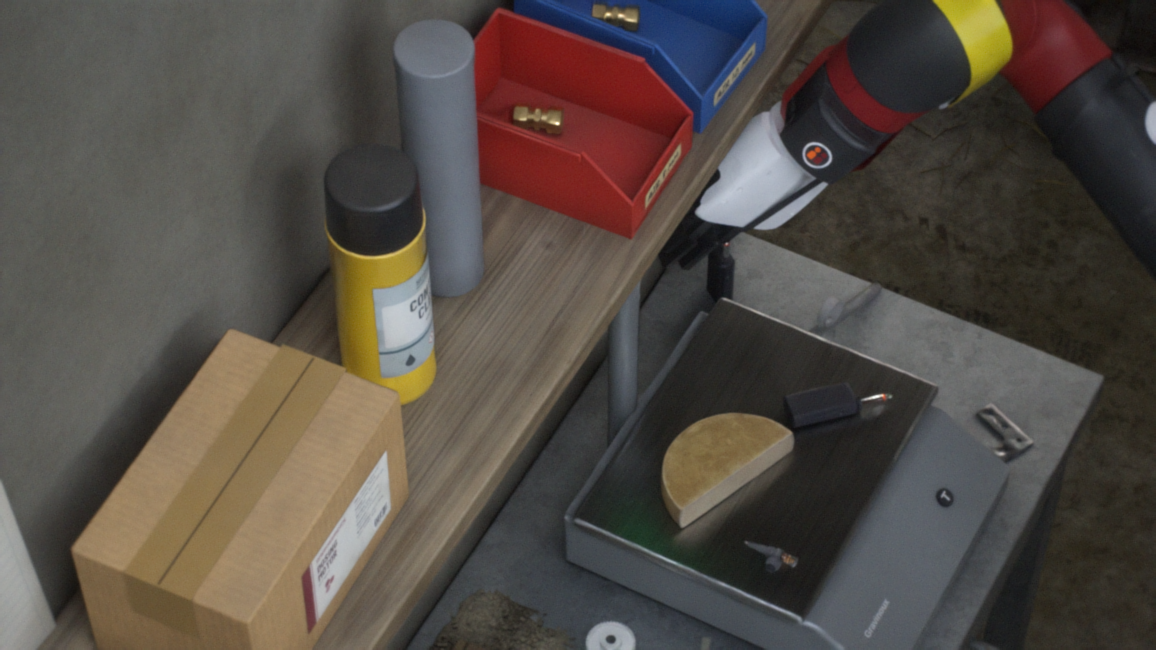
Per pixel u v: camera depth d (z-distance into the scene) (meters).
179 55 1.689
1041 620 3.561
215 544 1.714
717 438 2.492
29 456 1.713
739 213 2.218
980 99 4.145
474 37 2.105
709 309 2.758
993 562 2.566
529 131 2.092
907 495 2.518
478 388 1.942
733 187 2.182
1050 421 2.669
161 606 1.713
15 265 1.606
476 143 1.893
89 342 1.727
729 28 2.152
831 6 4.271
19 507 1.727
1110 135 2.156
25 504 1.732
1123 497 3.683
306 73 1.861
